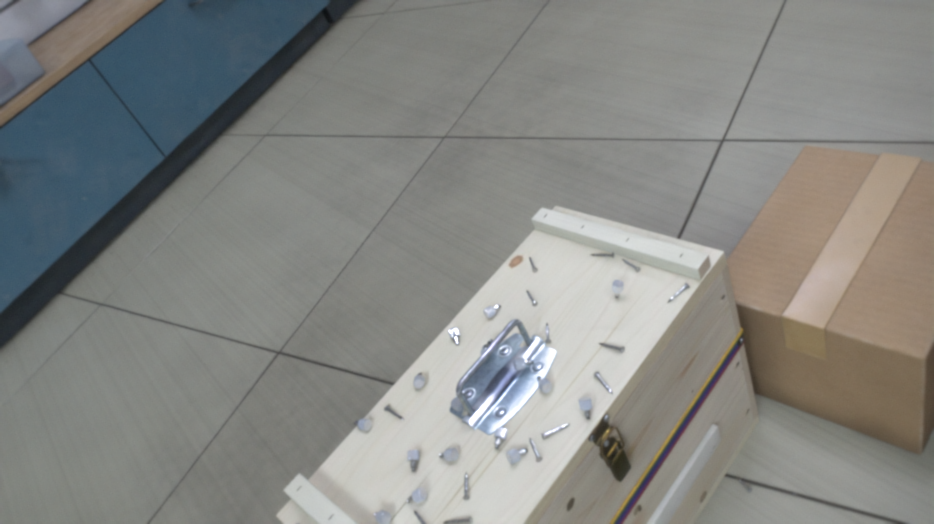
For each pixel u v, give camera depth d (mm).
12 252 1611
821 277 772
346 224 1504
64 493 1235
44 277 1728
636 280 709
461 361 718
